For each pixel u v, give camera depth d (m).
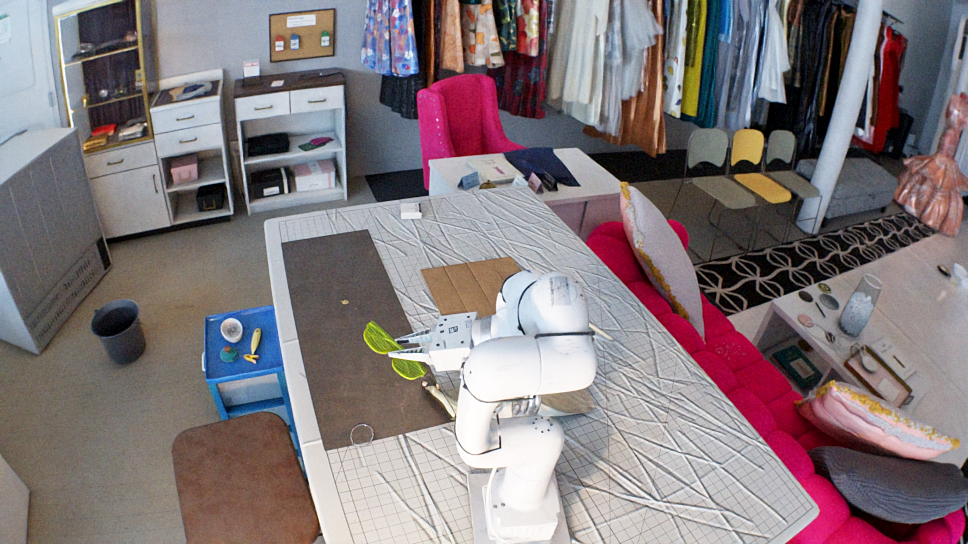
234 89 3.099
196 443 1.242
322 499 0.956
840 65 5.000
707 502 1.004
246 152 3.451
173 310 2.674
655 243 2.047
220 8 2.957
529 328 0.774
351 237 1.726
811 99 5.065
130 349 2.265
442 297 1.511
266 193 3.595
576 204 2.574
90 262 2.657
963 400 2.442
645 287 2.125
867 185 4.227
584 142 4.853
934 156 4.747
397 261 1.641
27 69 2.434
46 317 2.242
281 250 1.635
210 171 3.350
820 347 2.234
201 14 2.918
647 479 1.058
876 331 2.358
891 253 4.068
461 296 1.522
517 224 1.884
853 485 1.236
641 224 2.106
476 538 0.915
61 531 1.441
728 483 1.045
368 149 4.066
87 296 2.653
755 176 3.880
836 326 2.373
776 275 3.514
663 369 1.344
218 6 2.942
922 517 1.114
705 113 4.490
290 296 1.455
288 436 1.320
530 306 0.730
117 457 1.836
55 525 1.451
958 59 4.957
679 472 1.073
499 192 2.073
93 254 2.682
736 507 0.990
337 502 0.956
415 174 4.241
